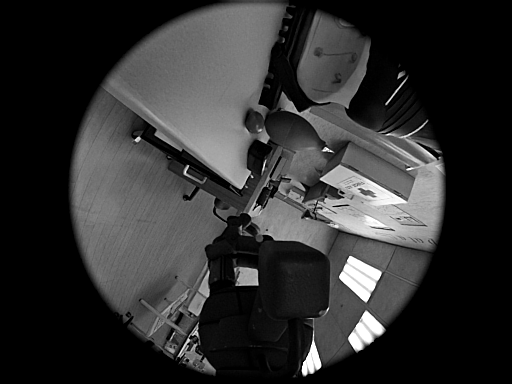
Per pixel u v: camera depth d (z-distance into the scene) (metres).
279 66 0.170
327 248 4.519
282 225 4.708
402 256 2.057
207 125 0.132
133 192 1.056
